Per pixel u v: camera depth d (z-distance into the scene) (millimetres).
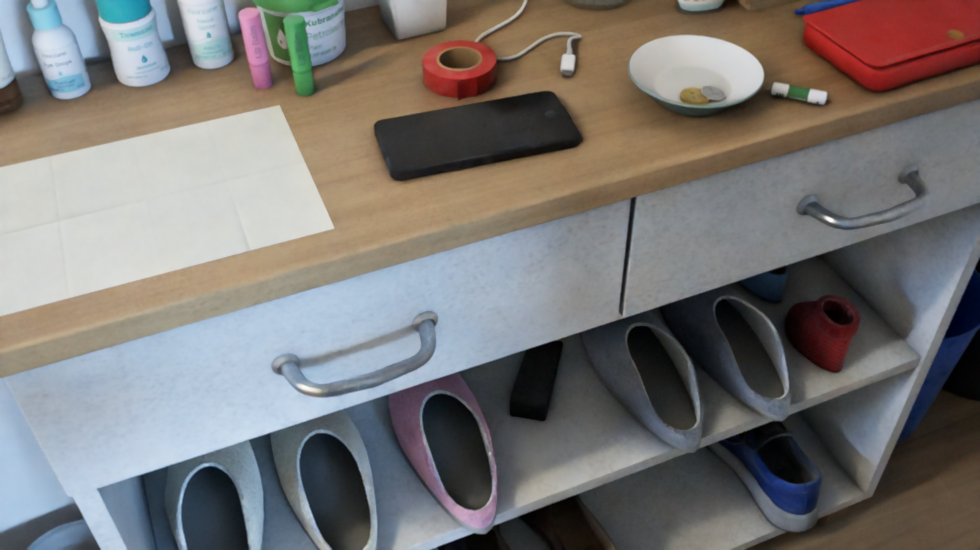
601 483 1060
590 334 1157
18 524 1191
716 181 780
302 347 715
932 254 1105
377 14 902
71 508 1210
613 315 839
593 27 879
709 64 811
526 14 898
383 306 721
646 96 796
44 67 783
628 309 842
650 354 1165
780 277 1209
